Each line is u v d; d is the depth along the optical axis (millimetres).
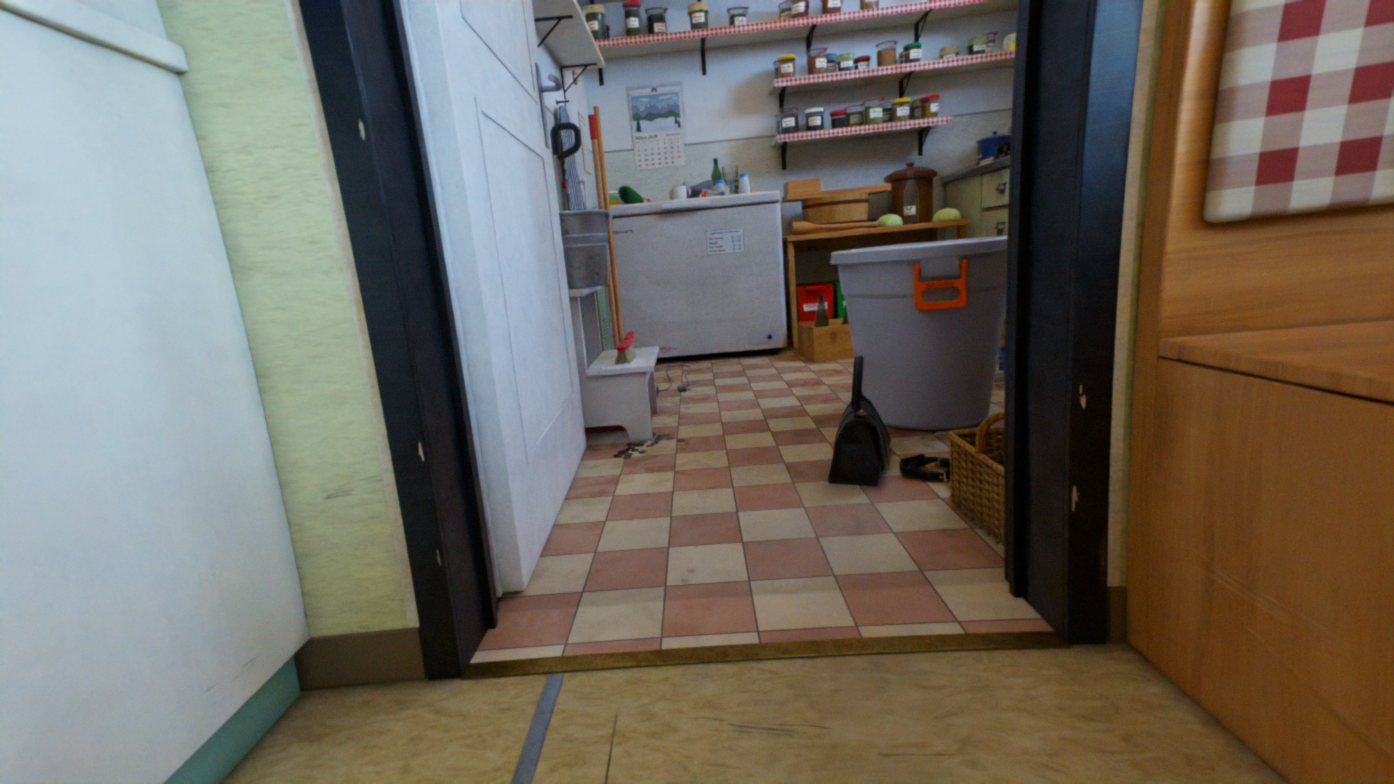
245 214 822
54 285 624
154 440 707
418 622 930
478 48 1162
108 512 654
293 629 900
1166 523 799
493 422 1083
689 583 1132
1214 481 723
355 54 778
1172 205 753
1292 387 628
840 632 958
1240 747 731
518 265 1302
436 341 929
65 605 613
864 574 1113
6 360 581
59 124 648
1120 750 728
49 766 601
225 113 799
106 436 657
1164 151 756
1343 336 709
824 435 1914
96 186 674
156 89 758
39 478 598
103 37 688
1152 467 812
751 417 2185
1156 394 793
